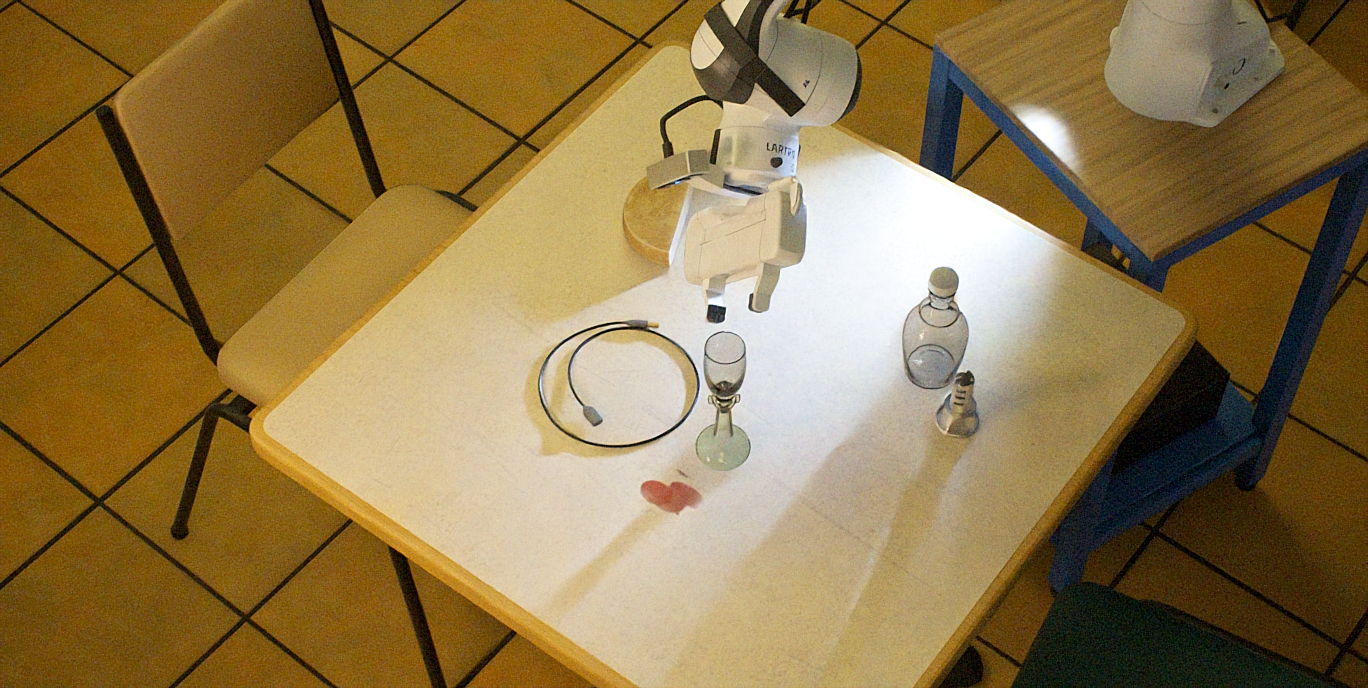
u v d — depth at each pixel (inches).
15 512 118.55
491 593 81.60
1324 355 126.91
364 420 86.70
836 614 81.19
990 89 98.27
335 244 108.39
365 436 86.19
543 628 80.65
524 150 136.71
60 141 136.67
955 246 93.12
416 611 105.03
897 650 80.23
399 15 144.57
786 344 89.51
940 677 79.90
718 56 80.42
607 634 80.50
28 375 124.65
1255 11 97.83
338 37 143.10
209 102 98.94
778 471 85.37
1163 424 113.03
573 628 80.65
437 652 113.27
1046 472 85.52
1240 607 115.72
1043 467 85.67
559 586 81.82
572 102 139.50
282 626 114.15
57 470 120.48
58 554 116.84
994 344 89.66
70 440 121.72
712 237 86.71
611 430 86.55
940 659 80.04
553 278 91.64
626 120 97.72
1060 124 96.86
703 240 87.38
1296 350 109.78
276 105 102.85
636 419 86.92
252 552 117.11
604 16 144.79
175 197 99.18
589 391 87.80
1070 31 100.78
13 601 114.91
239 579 116.00
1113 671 93.22
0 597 115.06
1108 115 97.27
